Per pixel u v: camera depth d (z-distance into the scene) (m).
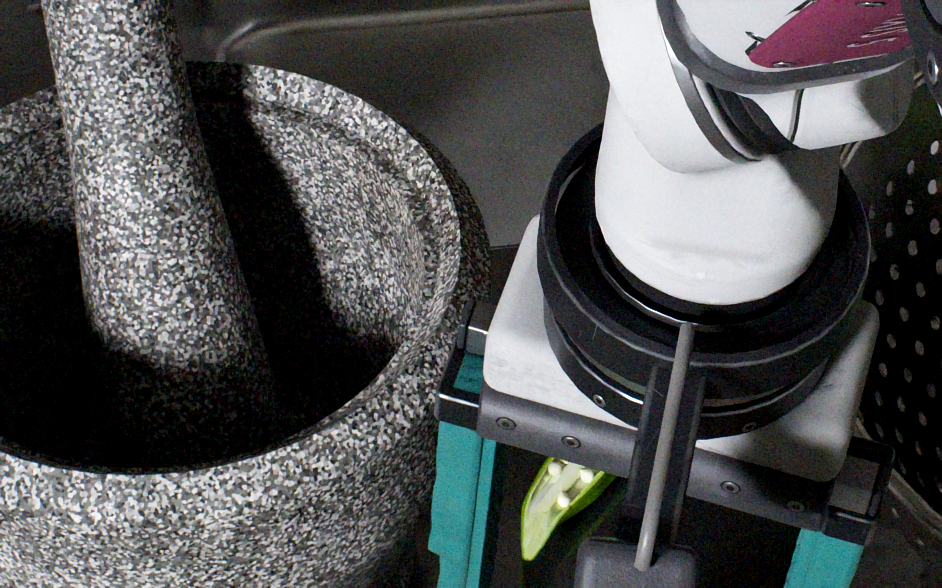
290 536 0.723
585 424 0.604
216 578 0.724
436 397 0.628
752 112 0.497
